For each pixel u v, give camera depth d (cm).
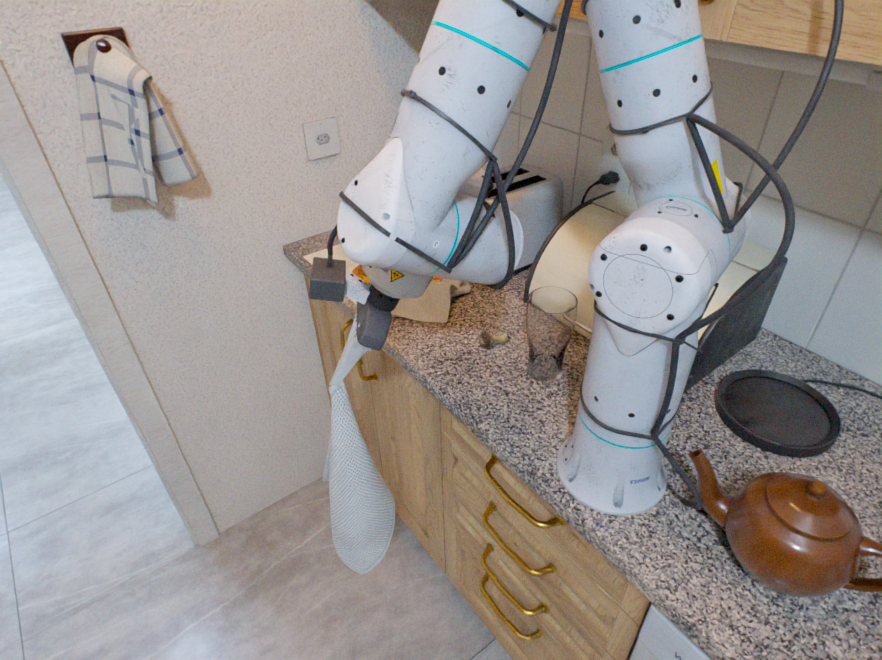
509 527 107.0
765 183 56.0
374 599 159.5
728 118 100.6
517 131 145.2
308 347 163.1
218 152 121.6
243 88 118.5
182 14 105.7
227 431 159.8
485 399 96.2
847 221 91.4
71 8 95.7
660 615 74.1
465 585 140.0
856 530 62.7
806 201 95.3
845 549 61.1
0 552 173.5
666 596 68.3
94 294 118.8
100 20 98.8
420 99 51.4
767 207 100.9
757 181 100.6
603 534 75.2
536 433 89.8
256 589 162.5
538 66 131.4
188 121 115.1
